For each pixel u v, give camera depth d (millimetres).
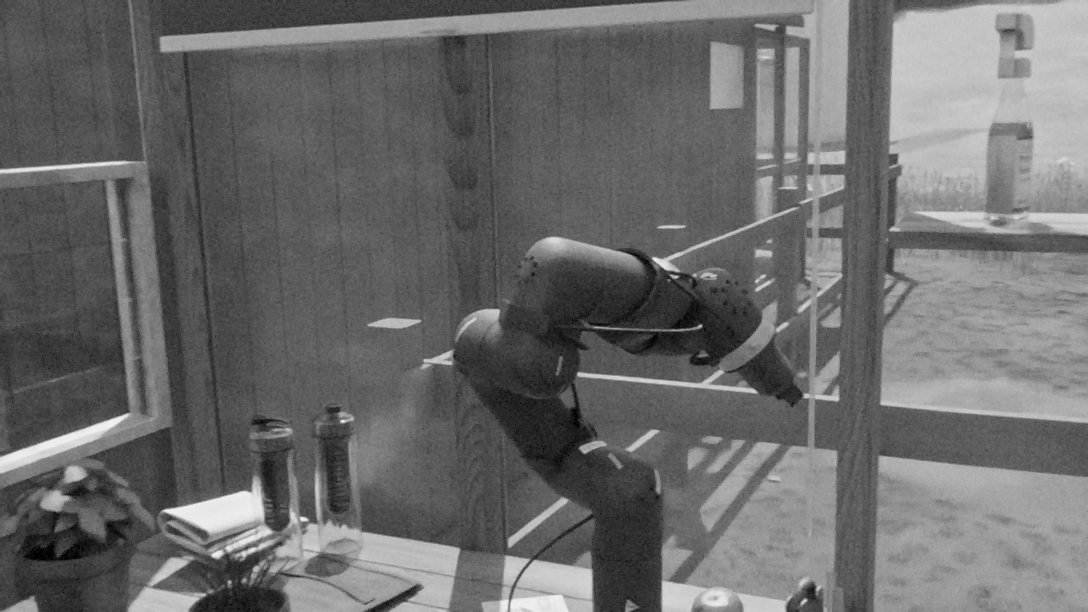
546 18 1498
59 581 1416
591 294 1102
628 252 1179
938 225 1212
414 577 1647
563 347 1091
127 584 1495
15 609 1577
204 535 1674
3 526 1387
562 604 1539
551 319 1074
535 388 1087
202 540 1653
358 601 1531
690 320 1201
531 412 1241
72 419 2842
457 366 1190
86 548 1436
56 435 2880
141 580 1664
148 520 1431
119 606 1477
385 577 1607
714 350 1234
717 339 1222
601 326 1157
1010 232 1133
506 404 1225
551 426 1258
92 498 1422
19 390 2908
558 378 1090
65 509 1380
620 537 1184
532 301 1082
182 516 1664
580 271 1090
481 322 1157
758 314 1233
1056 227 1164
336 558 1695
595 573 1217
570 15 1482
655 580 1209
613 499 1179
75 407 2829
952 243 1157
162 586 1640
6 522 1389
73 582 1420
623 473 1181
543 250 1094
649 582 1202
